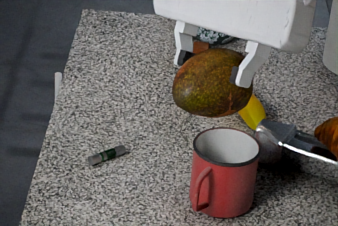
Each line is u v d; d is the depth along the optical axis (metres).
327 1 3.843
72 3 3.667
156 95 1.331
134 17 1.549
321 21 3.670
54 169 1.157
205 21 0.927
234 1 0.902
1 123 2.877
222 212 1.084
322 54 1.476
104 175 1.153
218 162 1.048
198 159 1.067
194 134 1.248
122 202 1.107
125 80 1.363
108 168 1.166
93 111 1.282
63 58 3.268
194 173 1.084
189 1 0.949
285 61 1.447
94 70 1.383
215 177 1.059
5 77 3.126
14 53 3.277
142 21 1.538
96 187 1.130
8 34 3.400
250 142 1.104
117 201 1.108
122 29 1.508
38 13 3.569
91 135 1.229
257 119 1.248
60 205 1.095
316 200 1.136
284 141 1.147
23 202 2.539
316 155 1.129
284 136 1.148
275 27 0.858
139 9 3.659
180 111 1.297
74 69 1.382
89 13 1.552
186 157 1.199
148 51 1.447
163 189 1.135
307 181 1.170
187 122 1.273
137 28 1.514
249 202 1.097
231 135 1.117
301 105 1.333
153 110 1.295
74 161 1.175
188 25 0.964
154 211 1.096
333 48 1.409
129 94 1.329
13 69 3.177
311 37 1.527
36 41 3.367
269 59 1.450
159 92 1.339
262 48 0.888
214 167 1.053
